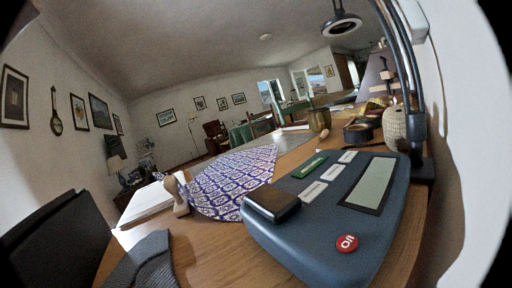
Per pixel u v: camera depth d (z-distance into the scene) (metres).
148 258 0.133
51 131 0.512
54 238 0.061
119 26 1.029
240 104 5.677
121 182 1.415
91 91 1.429
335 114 0.698
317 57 5.228
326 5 1.878
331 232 0.080
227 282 0.102
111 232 0.242
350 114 0.593
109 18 0.798
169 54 2.426
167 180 0.240
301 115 3.643
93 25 0.703
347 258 0.057
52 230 0.064
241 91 5.674
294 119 3.897
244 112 5.774
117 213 1.345
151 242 0.167
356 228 0.073
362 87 0.821
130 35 1.323
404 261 0.052
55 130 0.557
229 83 5.415
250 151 0.541
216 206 0.243
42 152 0.374
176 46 2.261
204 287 0.098
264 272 0.106
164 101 4.323
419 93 0.098
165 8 1.201
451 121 0.066
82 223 0.152
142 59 2.091
